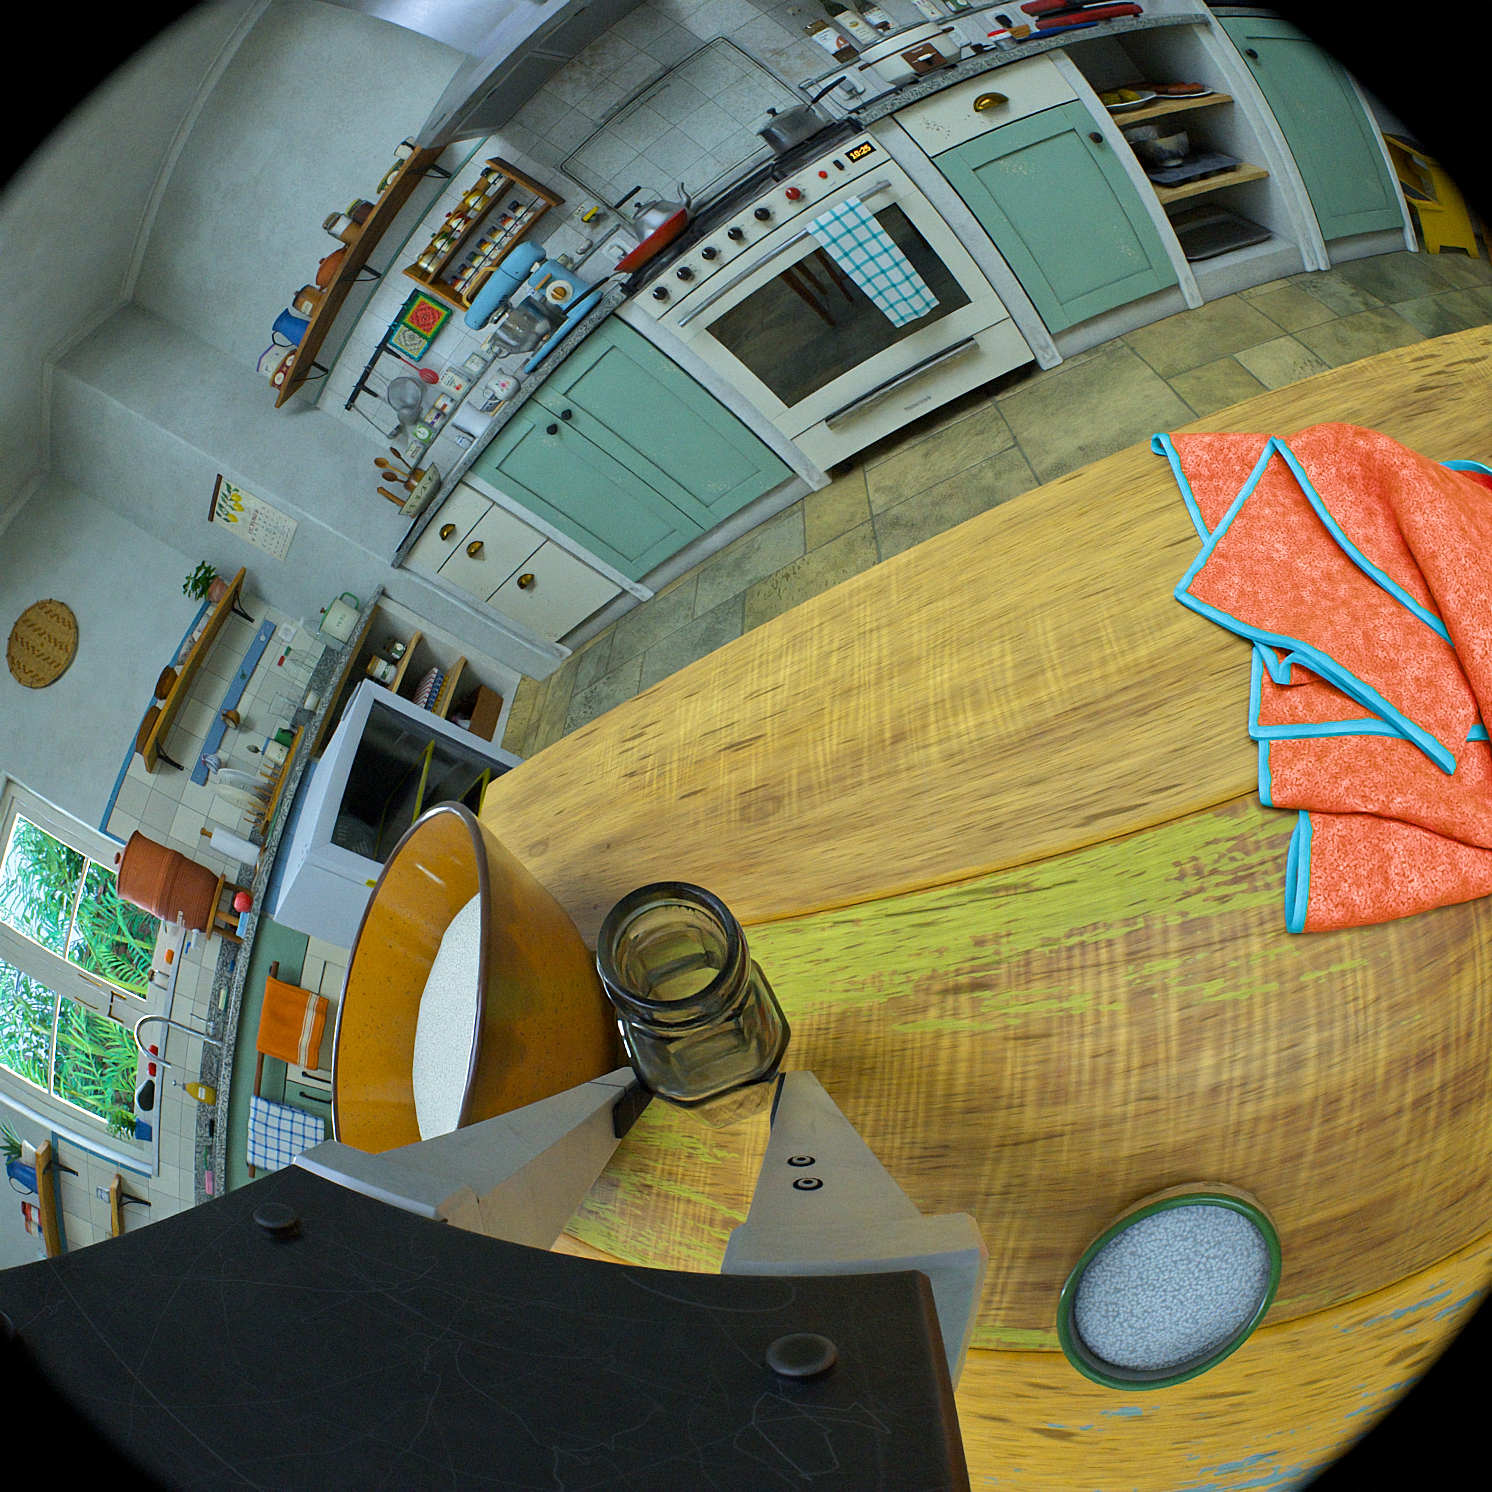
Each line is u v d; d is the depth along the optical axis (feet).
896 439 5.501
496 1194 0.249
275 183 3.077
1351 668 0.385
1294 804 0.428
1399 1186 0.170
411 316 5.315
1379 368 0.376
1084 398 3.942
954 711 0.838
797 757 1.021
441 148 3.385
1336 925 0.348
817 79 2.875
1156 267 3.010
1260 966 0.420
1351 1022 0.313
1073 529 0.795
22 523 3.701
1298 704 0.456
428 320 5.406
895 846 0.819
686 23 2.372
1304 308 2.284
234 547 6.408
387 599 7.477
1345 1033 0.313
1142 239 2.822
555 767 1.639
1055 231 3.084
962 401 5.028
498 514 6.389
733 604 6.223
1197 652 0.595
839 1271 0.172
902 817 0.831
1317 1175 0.262
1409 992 0.267
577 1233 0.876
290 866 3.925
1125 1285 0.301
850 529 5.413
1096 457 3.686
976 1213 0.510
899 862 0.804
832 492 5.865
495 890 0.771
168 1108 4.279
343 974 5.663
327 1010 5.359
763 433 5.455
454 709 9.355
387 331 5.523
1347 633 0.401
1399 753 0.325
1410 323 1.320
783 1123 0.375
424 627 7.855
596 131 3.542
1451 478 0.245
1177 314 3.382
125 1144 3.659
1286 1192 0.280
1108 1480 0.164
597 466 5.840
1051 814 0.675
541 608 7.795
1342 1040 0.313
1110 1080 0.489
